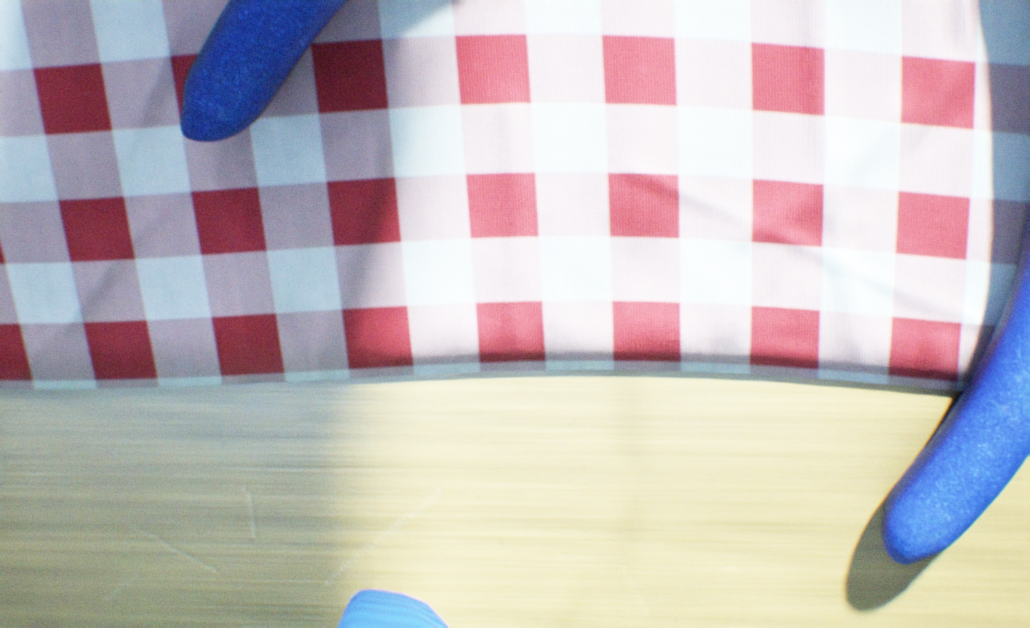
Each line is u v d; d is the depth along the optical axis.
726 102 0.172
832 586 0.199
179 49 0.175
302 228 0.183
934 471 0.182
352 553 0.203
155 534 0.204
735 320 0.183
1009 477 0.180
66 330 0.191
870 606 0.200
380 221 0.182
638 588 0.202
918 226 0.177
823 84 0.171
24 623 0.212
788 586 0.200
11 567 0.208
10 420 0.199
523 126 0.176
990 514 0.193
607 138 0.175
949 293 0.180
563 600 0.203
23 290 0.190
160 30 0.174
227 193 0.182
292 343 0.190
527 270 0.183
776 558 0.198
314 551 0.203
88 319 0.190
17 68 0.177
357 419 0.194
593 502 0.197
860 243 0.178
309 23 0.164
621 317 0.184
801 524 0.196
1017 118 0.171
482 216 0.180
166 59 0.176
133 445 0.199
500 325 0.186
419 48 0.173
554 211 0.179
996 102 0.170
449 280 0.184
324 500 0.200
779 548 0.197
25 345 0.193
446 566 0.203
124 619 0.210
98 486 0.202
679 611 0.203
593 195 0.178
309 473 0.198
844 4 0.167
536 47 0.172
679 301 0.183
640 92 0.173
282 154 0.179
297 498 0.200
